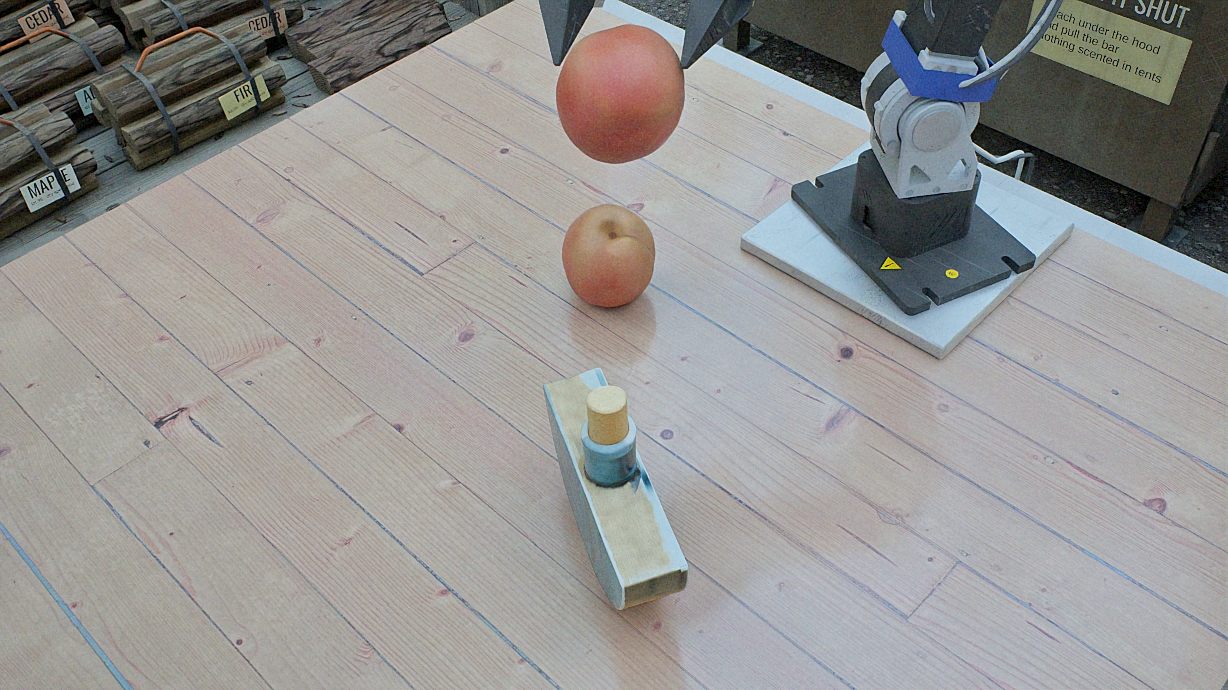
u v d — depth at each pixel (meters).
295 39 2.699
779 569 0.756
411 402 0.875
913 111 0.846
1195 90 2.016
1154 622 0.718
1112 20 2.056
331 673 0.715
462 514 0.798
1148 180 2.178
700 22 0.635
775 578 0.751
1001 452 0.818
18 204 2.240
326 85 2.610
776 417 0.849
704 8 0.635
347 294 0.965
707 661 0.711
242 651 0.729
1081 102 2.191
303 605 0.751
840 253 0.955
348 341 0.925
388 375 0.896
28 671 0.725
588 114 0.635
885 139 0.867
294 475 0.829
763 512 0.789
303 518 0.801
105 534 0.798
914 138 0.854
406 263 0.990
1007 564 0.752
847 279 0.932
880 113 0.855
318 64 2.605
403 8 2.782
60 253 1.018
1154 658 0.700
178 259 1.006
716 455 0.826
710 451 0.829
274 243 1.016
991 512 0.781
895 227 0.917
